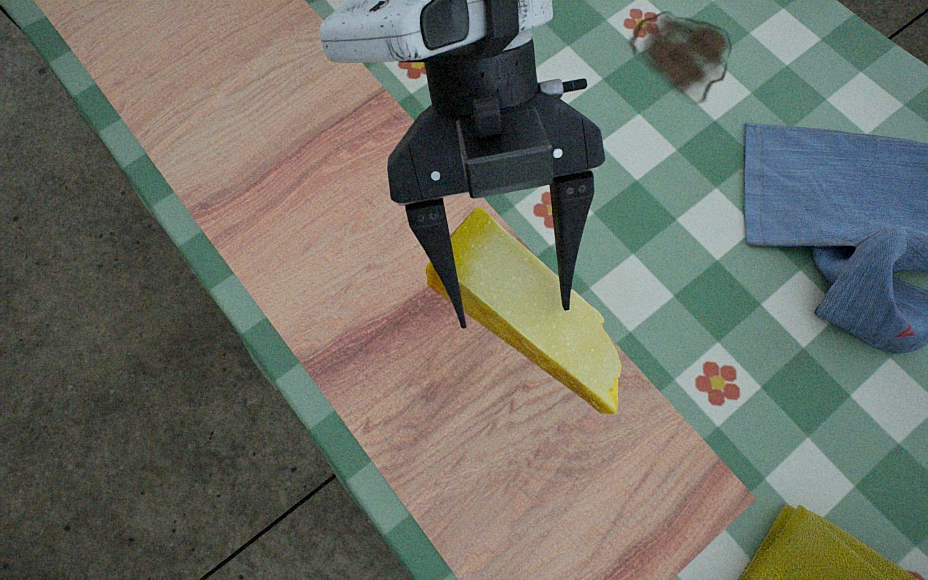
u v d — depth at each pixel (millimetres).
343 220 662
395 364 612
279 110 706
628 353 617
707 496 573
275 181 677
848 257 640
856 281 597
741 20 749
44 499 1283
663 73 724
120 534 1262
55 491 1288
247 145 691
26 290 1430
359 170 682
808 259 649
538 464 582
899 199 669
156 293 1428
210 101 710
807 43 738
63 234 1475
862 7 1693
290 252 650
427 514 568
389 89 716
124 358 1379
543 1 327
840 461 583
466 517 567
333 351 617
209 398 1351
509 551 558
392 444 588
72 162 1537
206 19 747
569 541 561
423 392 603
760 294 637
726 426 594
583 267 646
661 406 600
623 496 573
